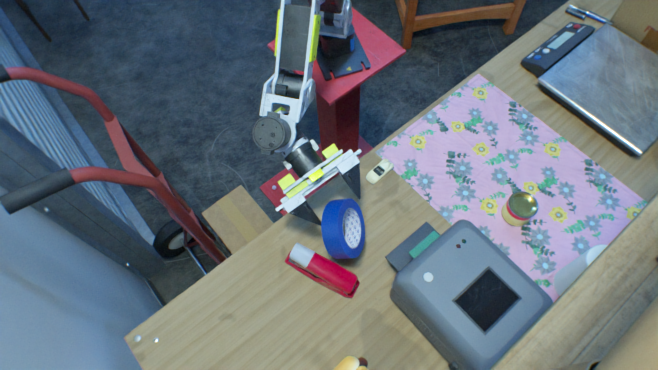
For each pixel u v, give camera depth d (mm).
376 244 986
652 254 515
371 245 986
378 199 1036
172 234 1759
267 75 2359
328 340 897
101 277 1262
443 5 2555
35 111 1679
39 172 1134
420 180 1054
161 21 2575
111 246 1542
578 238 975
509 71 1197
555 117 1124
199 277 1868
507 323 761
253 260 979
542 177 1047
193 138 2191
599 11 1290
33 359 657
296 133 863
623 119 1058
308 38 813
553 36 1218
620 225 986
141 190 2068
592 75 1122
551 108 1137
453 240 833
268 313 925
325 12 1047
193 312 931
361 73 1169
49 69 2436
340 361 878
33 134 1410
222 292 949
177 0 2652
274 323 916
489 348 743
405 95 2268
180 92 2327
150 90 2341
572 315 487
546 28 1265
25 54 2473
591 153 1073
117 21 2589
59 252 1084
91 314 997
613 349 161
